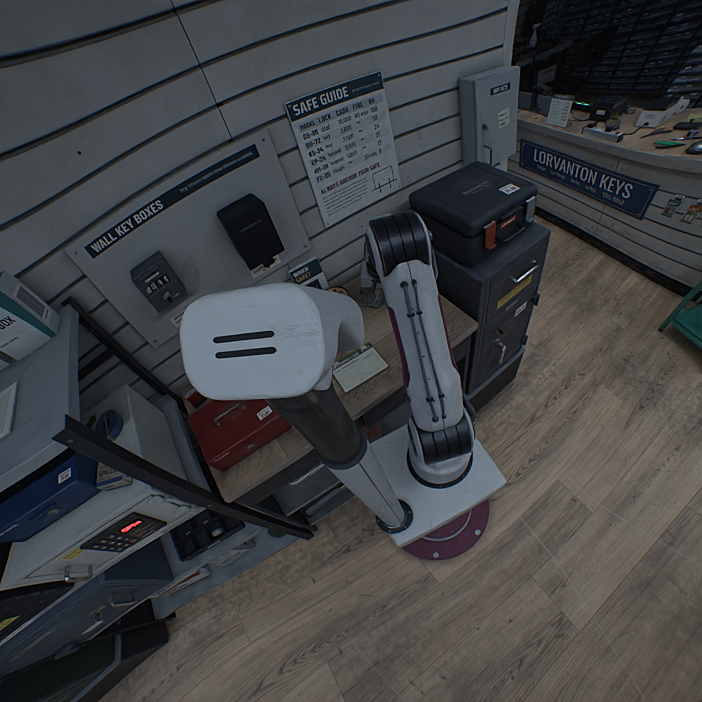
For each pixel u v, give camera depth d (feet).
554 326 6.412
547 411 5.437
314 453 3.323
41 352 2.090
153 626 4.235
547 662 3.369
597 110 6.098
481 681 3.392
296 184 3.115
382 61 2.679
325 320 0.562
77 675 3.236
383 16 2.401
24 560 2.029
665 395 4.913
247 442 2.945
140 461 2.082
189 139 2.319
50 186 1.934
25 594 2.143
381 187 3.639
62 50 1.638
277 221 3.182
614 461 4.561
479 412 5.774
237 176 2.689
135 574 3.015
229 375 0.567
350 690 3.590
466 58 3.071
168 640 4.328
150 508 2.333
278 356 0.547
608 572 3.725
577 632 3.460
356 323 0.852
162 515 2.480
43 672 3.049
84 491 2.161
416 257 1.778
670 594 3.493
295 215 3.248
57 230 2.119
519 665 3.403
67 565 2.180
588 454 4.770
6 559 2.164
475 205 3.070
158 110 2.050
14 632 2.374
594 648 3.360
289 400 0.724
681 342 5.395
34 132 1.737
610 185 6.063
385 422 4.597
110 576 2.724
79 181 2.049
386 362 3.407
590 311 6.388
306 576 4.683
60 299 2.419
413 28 2.591
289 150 2.883
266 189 2.913
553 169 7.115
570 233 7.885
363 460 1.096
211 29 1.899
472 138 3.641
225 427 3.017
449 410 2.005
